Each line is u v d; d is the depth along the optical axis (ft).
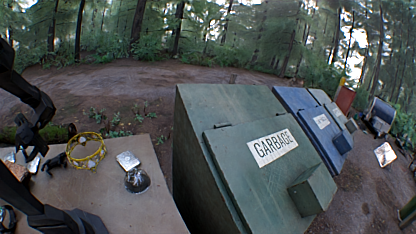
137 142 1.847
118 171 1.341
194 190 1.790
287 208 1.267
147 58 24.323
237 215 1.136
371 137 12.604
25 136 0.390
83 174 1.104
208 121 1.747
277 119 2.254
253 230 1.010
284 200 1.325
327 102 4.762
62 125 4.009
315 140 2.533
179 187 2.417
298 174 1.655
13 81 0.190
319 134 2.606
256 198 1.240
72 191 0.861
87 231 0.513
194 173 1.708
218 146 1.477
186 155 1.868
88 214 0.749
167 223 1.010
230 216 1.135
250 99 2.438
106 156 1.458
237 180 1.301
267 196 1.294
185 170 1.984
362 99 29.795
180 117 1.908
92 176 1.142
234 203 1.178
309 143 2.224
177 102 1.961
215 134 1.563
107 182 1.166
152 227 0.934
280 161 1.682
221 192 1.239
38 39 16.068
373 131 15.297
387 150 7.235
